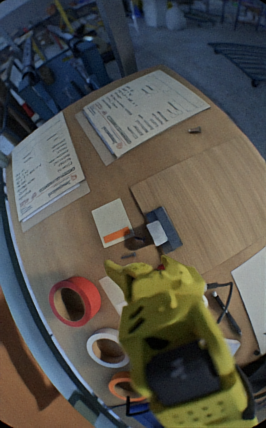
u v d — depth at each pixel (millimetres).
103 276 317
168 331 78
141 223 322
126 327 91
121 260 316
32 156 414
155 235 291
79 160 380
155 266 301
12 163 433
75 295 320
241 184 292
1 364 123
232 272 266
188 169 320
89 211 349
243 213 281
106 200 346
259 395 57
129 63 426
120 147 356
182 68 1480
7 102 773
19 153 434
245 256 268
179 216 307
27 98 398
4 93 806
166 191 321
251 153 297
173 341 77
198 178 313
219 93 1316
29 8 1805
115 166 357
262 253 258
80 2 1897
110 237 327
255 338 220
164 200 318
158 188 325
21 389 113
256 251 264
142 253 311
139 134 353
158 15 1569
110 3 186
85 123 402
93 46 337
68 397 339
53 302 275
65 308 296
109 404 238
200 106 339
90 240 336
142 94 379
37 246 361
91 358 282
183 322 78
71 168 372
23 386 121
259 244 265
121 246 321
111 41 340
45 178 385
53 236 356
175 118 344
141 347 72
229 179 299
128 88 394
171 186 321
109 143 364
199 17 1607
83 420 133
